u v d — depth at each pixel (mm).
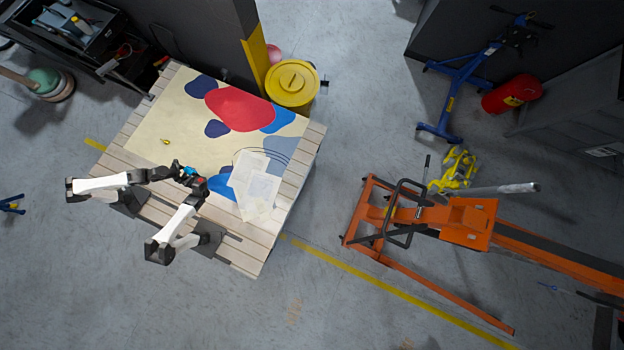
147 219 1202
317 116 2293
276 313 1829
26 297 1839
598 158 2055
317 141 1349
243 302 1847
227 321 1811
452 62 2314
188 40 1651
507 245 604
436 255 1959
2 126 2225
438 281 1905
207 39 1514
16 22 1493
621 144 2093
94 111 2279
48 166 2126
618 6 1416
